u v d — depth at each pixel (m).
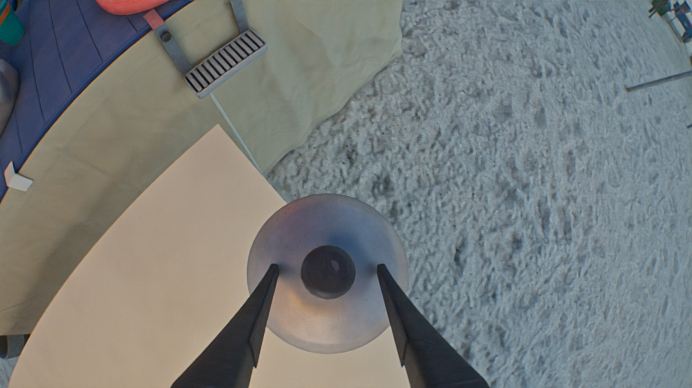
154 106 0.509
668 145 1.633
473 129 1.364
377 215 0.199
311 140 1.266
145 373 0.270
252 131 0.904
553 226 1.316
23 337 0.558
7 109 0.294
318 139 1.270
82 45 0.351
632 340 1.243
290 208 0.195
